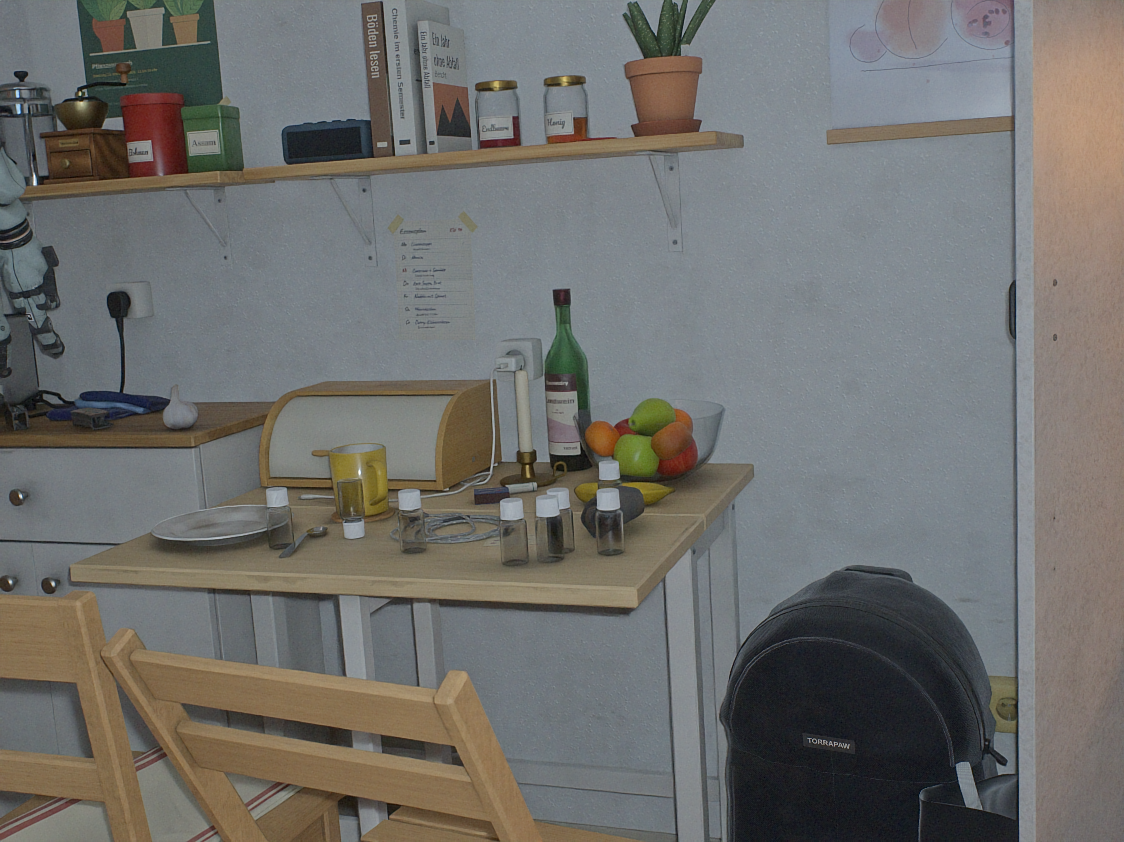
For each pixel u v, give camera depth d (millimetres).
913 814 1827
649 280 2179
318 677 1132
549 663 2363
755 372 2146
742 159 2093
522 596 1552
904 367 2066
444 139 2102
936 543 2097
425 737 1112
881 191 2031
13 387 2472
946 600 2107
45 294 2097
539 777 2332
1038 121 1494
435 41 2072
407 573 1623
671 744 2311
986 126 1951
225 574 1688
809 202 2070
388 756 1176
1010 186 1968
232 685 1185
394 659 2470
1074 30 1541
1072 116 1553
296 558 1729
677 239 2146
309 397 2255
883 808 1836
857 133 2014
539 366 2250
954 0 1942
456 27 2213
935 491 2083
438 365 2334
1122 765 1803
